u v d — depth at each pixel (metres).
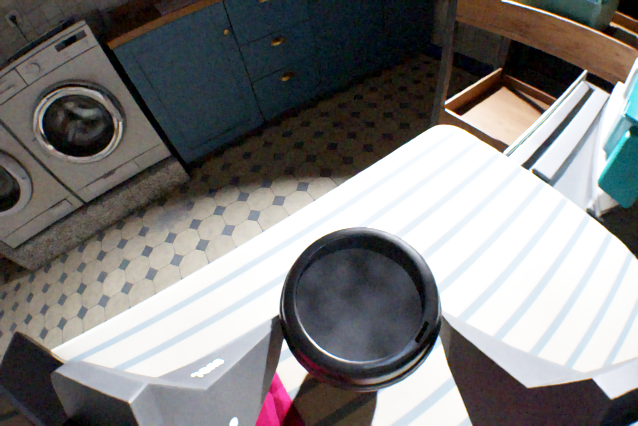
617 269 0.141
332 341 0.085
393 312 0.086
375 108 1.744
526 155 0.262
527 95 0.803
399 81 1.910
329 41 1.587
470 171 0.241
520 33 0.443
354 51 1.725
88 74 1.063
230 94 1.478
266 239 0.239
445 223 0.212
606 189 0.177
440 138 0.278
